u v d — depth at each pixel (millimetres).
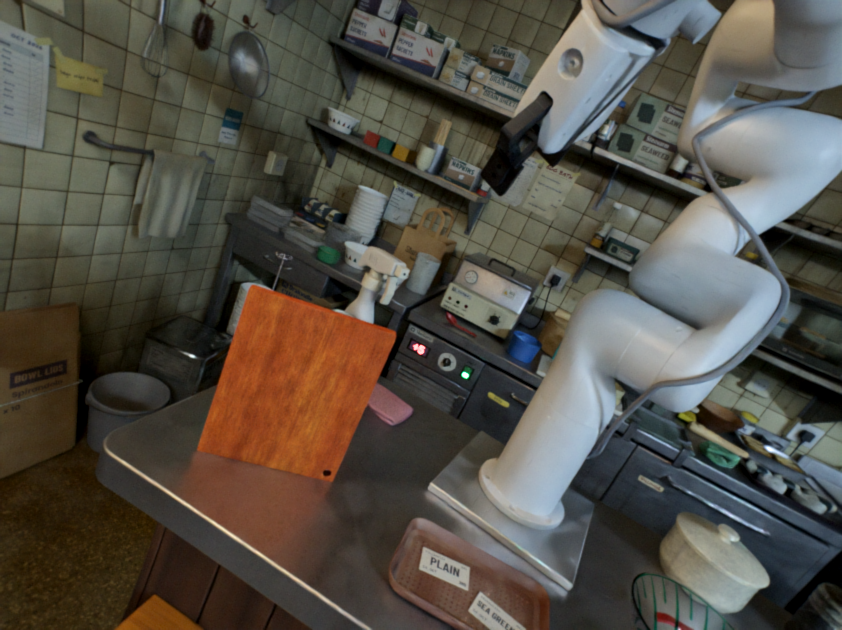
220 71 1633
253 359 508
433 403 1886
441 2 2096
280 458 559
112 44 1316
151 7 1358
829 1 436
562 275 2123
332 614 444
